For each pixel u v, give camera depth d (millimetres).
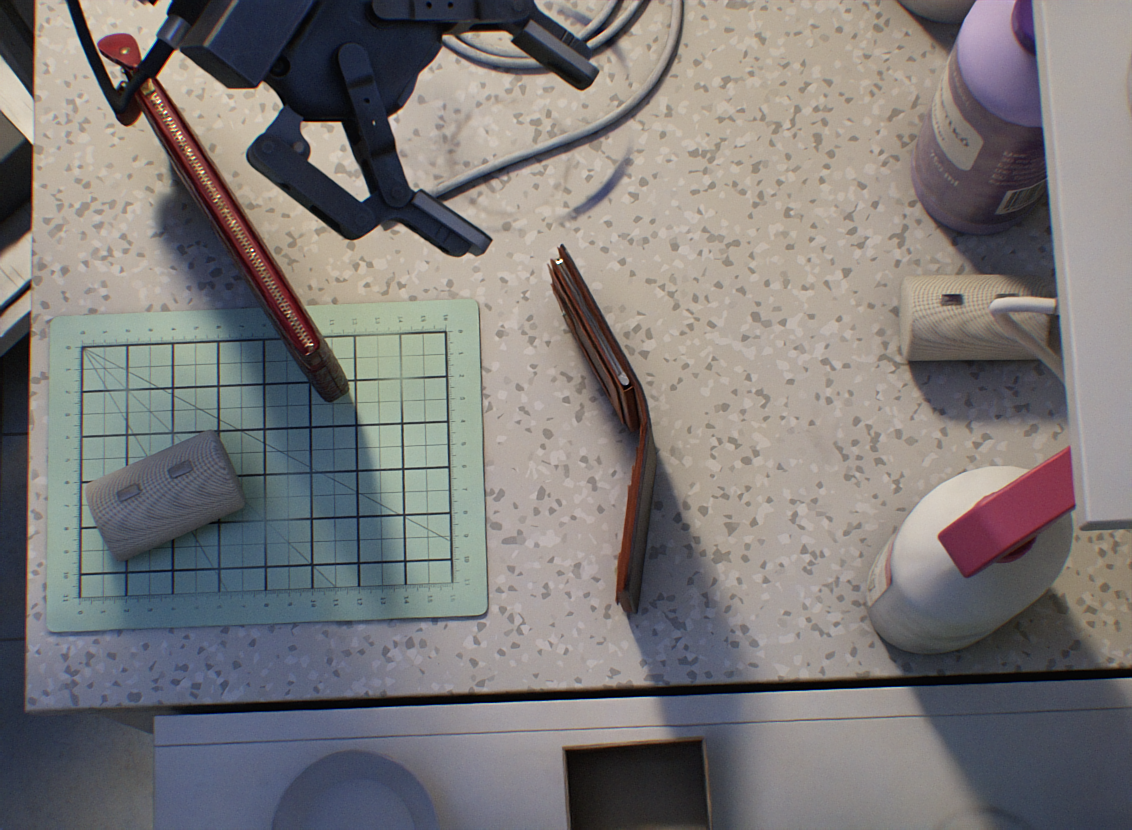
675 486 1199
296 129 902
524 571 1191
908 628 1107
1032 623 1179
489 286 1225
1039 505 958
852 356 1212
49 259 1235
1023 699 1170
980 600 1036
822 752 1167
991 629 1105
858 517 1193
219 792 1171
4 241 2024
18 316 2020
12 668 2092
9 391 2149
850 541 1190
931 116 1147
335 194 898
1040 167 1114
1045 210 1226
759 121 1241
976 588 1030
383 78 905
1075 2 828
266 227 1236
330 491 1201
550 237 1230
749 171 1235
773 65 1248
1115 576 1183
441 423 1207
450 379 1212
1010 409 1203
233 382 1215
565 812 1164
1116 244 807
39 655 1188
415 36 909
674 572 1189
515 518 1198
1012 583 1032
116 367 1218
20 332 2040
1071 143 816
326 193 897
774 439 1203
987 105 1050
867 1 1255
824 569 1187
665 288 1222
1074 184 813
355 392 1212
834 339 1214
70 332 1223
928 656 1176
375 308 1222
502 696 1198
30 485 1208
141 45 1260
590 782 1165
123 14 1264
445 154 1242
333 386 1169
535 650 1182
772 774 1165
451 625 1186
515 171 1239
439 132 1245
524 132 1244
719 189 1234
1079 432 794
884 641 1179
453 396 1210
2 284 2016
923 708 1171
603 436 1206
